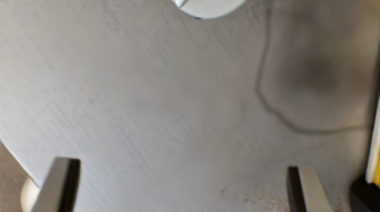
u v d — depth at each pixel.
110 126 0.311
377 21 0.330
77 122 0.306
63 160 0.162
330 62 0.330
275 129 0.335
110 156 0.316
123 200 0.326
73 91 0.301
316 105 0.337
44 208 0.146
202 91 0.317
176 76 0.311
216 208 0.342
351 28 0.327
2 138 0.299
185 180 0.331
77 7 0.288
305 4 0.316
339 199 0.361
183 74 0.312
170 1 0.298
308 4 0.317
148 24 0.299
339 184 0.357
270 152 0.339
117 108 0.309
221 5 0.260
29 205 0.411
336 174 0.354
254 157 0.337
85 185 0.318
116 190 0.323
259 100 0.327
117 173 0.320
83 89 0.302
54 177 0.156
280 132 0.336
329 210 0.149
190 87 0.315
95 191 0.320
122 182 0.323
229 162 0.334
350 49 0.331
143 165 0.322
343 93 0.338
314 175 0.160
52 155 0.308
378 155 0.347
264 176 0.343
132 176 0.323
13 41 0.286
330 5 0.320
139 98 0.310
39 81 0.295
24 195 0.410
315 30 0.322
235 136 0.330
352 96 0.340
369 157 0.351
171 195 0.332
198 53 0.310
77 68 0.298
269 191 0.347
